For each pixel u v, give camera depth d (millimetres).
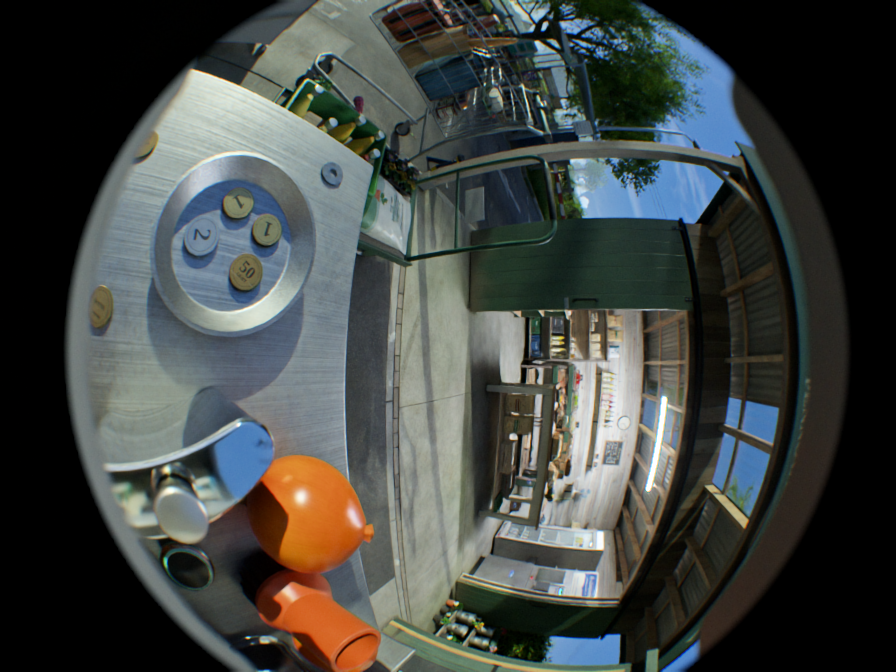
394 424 1579
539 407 5075
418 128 1627
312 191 158
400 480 1599
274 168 111
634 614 1365
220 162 75
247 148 96
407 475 1672
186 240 76
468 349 2557
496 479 2918
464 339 2471
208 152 70
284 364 154
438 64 664
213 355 105
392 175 1013
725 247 1365
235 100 64
